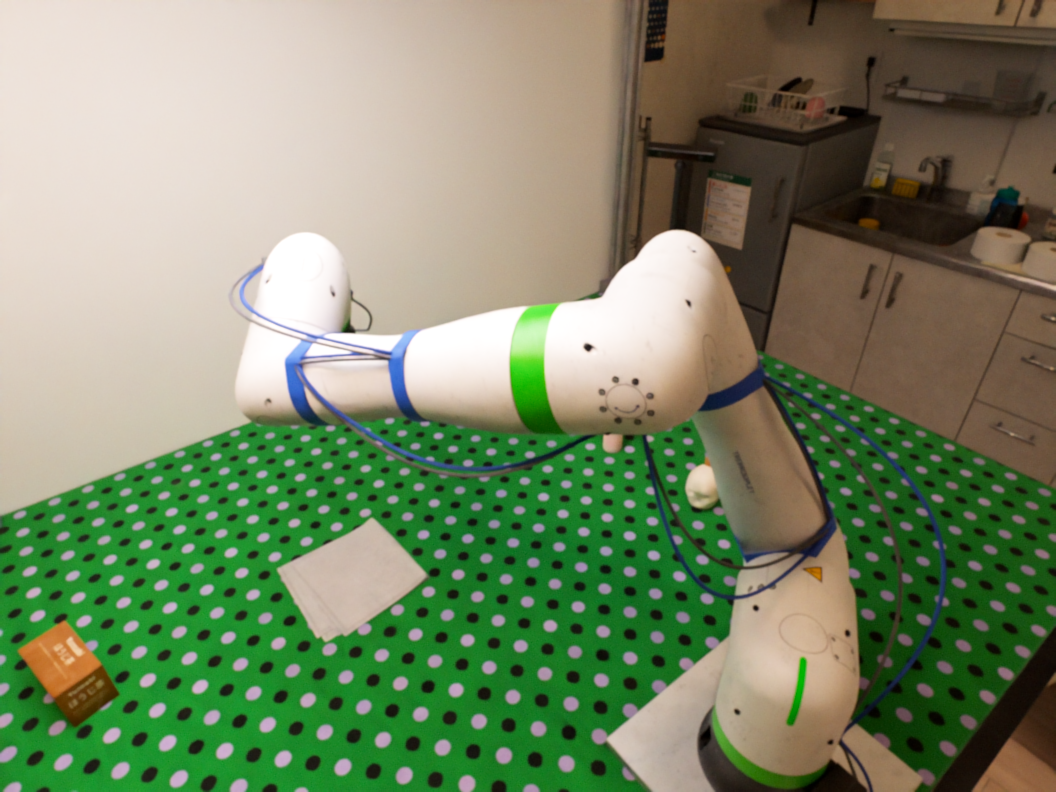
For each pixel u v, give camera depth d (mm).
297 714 912
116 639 1018
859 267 2435
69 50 1016
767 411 757
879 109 2731
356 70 1289
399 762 856
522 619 1034
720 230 2829
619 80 1698
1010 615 1023
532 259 1785
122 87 1076
